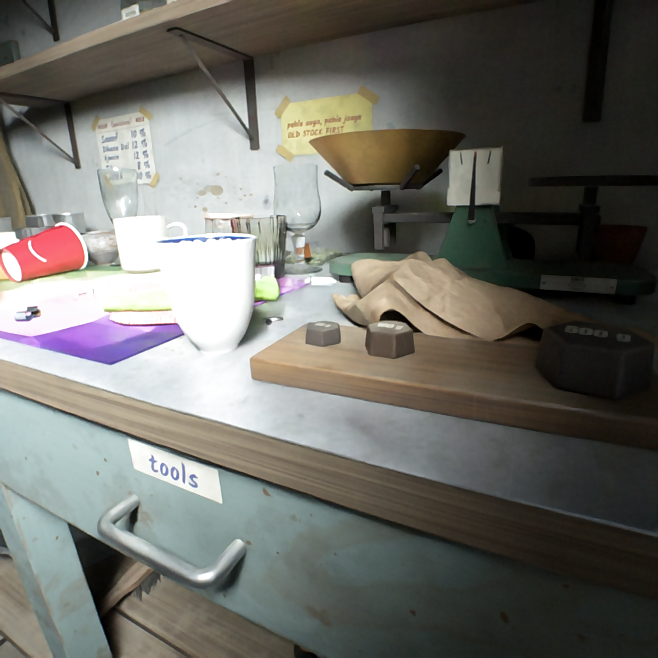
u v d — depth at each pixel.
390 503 0.205
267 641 0.760
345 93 0.777
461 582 0.213
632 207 0.629
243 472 0.248
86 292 0.546
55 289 0.610
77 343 0.372
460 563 0.210
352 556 0.243
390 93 0.741
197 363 0.327
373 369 0.261
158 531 0.337
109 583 0.884
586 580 0.170
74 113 1.119
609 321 0.394
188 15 0.620
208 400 0.267
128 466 0.328
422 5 0.615
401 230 0.806
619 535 0.158
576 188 0.656
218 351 0.344
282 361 0.279
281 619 0.296
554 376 0.227
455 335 0.349
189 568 0.267
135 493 0.335
